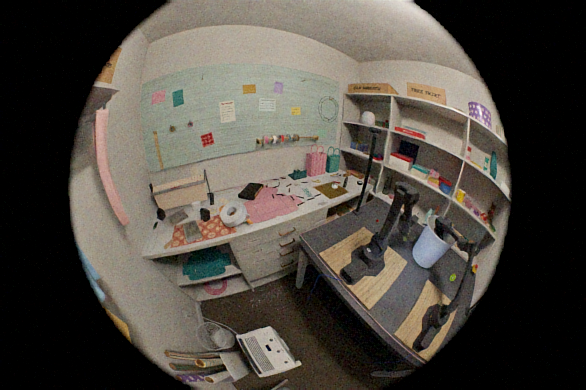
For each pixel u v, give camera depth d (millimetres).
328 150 1510
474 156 367
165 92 562
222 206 903
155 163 744
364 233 792
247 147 1117
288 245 990
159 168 779
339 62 1118
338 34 684
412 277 444
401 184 417
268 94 991
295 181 1331
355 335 538
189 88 662
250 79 861
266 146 1198
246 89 889
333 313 760
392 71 904
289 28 675
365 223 894
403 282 440
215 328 640
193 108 756
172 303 480
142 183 632
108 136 202
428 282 358
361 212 993
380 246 511
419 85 573
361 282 500
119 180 348
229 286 1062
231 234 712
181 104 688
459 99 325
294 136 1231
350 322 658
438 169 831
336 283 529
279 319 877
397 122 1035
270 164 1316
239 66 763
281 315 916
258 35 669
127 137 407
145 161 692
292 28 674
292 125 1226
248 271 911
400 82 894
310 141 1399
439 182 756
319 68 1073
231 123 963
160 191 722
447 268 361
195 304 788
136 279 272
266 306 993
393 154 1089
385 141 1372
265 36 699
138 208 533
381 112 1289
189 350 232
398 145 1229
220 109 869
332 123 1434
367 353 344
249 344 396
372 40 607
